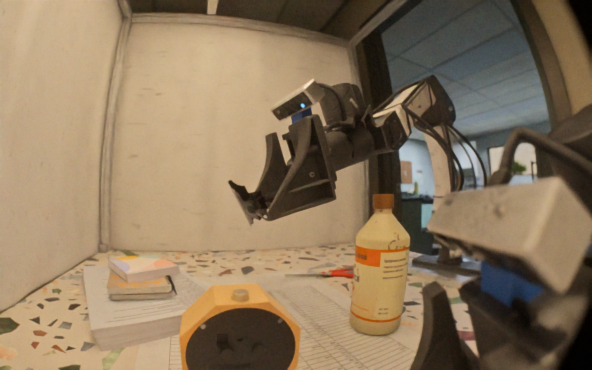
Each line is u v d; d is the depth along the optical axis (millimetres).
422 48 1962
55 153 468
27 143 362
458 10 1292
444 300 97
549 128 2750
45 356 191
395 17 1197
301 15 1794
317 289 473
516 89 2154
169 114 858
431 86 414
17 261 315
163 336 286
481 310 62
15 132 317
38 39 335
